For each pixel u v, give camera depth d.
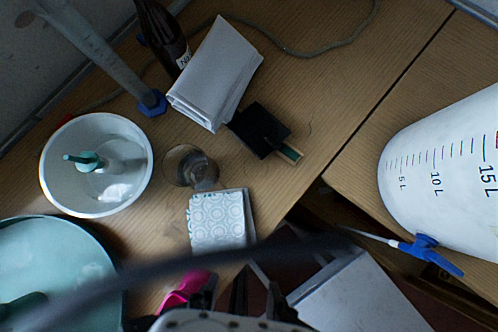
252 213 0.439
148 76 0.487
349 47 0.490
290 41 0.495
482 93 0.281
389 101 0.469
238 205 0.424
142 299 0.418
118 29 0.502
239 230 0.414
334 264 0.434
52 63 0.438
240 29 0.501
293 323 0.133
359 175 0.446
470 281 0.413
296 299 0.410
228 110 0.437
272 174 0.450
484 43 0.486
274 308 0.155
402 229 0.429
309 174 0.448
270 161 0.454
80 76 0.503
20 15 0.354
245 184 0.448
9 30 0.356
